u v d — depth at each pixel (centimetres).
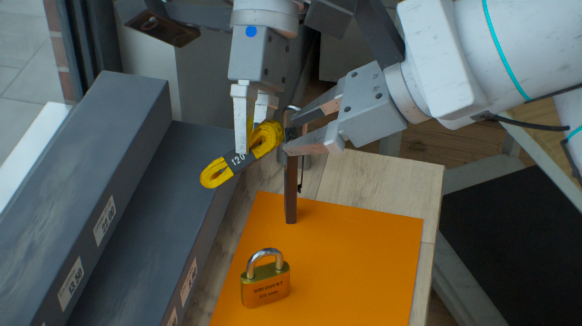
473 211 156.3
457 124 60.1
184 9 72.9
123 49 107.5
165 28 74.2
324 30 54.0
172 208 91.7
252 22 68.5
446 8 55.9
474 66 55.7
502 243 149.8
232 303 89.9
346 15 52.9
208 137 101.5
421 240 97.9
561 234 151.8
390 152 163.9
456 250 160.2
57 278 75.0
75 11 96.1
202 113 125.0
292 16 69.8
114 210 87.7
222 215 99.3
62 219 80.6
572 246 149.4
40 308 72.1
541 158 111.6
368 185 105.2
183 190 94.0
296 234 98.2
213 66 126.7
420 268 94.5
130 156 90.2
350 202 102.8
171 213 91.1
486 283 151.4
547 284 142.1
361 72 66.5
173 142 100.6
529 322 139.3
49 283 74.1
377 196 103.7
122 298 81.6
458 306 152.3
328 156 109.5
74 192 83.6
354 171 107.3
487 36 54.9
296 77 211.6
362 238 97.9
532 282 142.5
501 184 162.4
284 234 98.1
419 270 94.2
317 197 103.4
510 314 145.3
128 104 95.3
